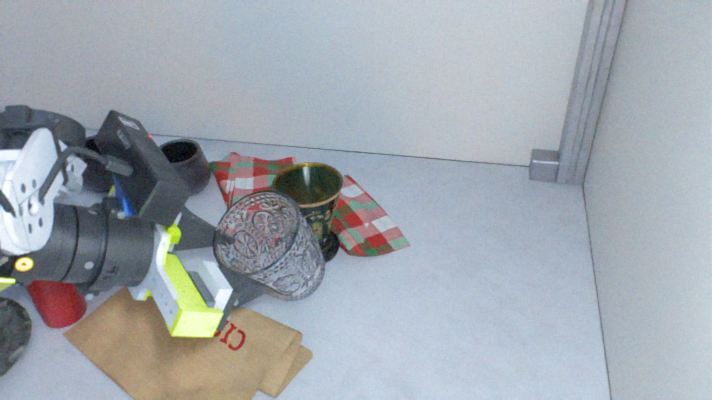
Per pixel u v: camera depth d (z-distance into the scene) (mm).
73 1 993
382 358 725
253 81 1018
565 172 962
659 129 597
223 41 984
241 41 978
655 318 552
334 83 991
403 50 934
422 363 718
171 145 981
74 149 413
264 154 1065
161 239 476
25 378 719
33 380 717
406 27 912
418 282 819
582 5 846
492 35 894
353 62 962
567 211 923
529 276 821
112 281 465
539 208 930
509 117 968
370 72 967
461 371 708
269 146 1084
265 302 799
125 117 498
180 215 552
